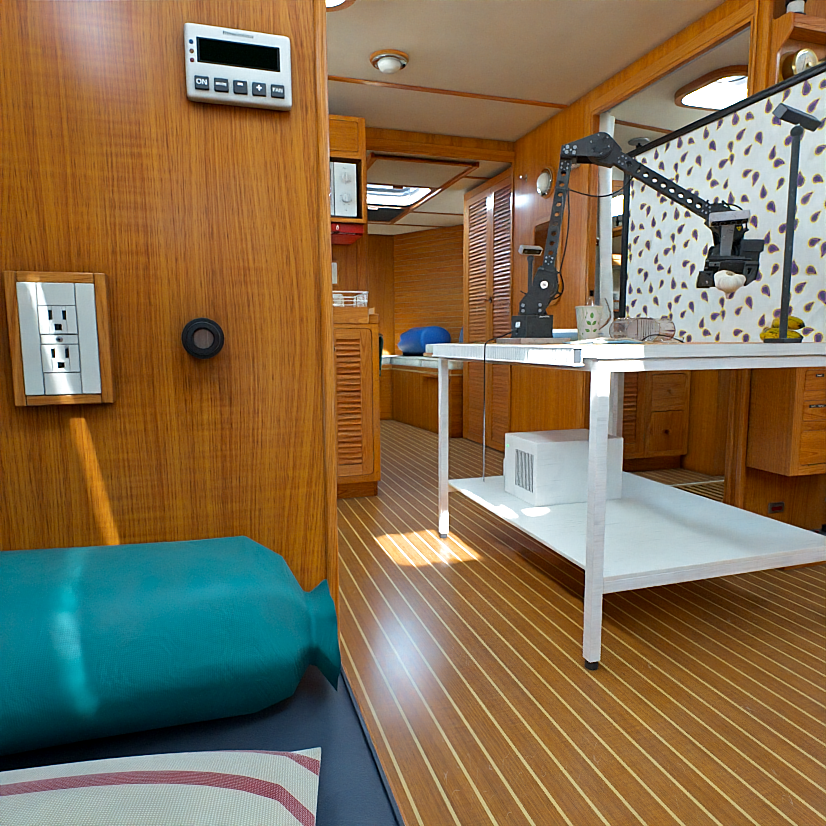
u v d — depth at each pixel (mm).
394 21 2256
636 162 1643
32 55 608
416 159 3765
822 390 1994
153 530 695
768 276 1880
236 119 672
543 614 1729
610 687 1365
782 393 2003
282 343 714
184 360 684
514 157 3642
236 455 713
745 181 1947
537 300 1735
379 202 5001
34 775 357
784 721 1240
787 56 1992
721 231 1559
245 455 716
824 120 1688
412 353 6049
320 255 713
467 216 4572
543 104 3042
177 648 494
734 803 1022
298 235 706
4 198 615
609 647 1542
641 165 1641
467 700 1319
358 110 3126
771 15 1970
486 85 2829
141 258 659
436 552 2240
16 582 497
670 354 1386
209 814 328
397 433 5105
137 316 664
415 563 2131
